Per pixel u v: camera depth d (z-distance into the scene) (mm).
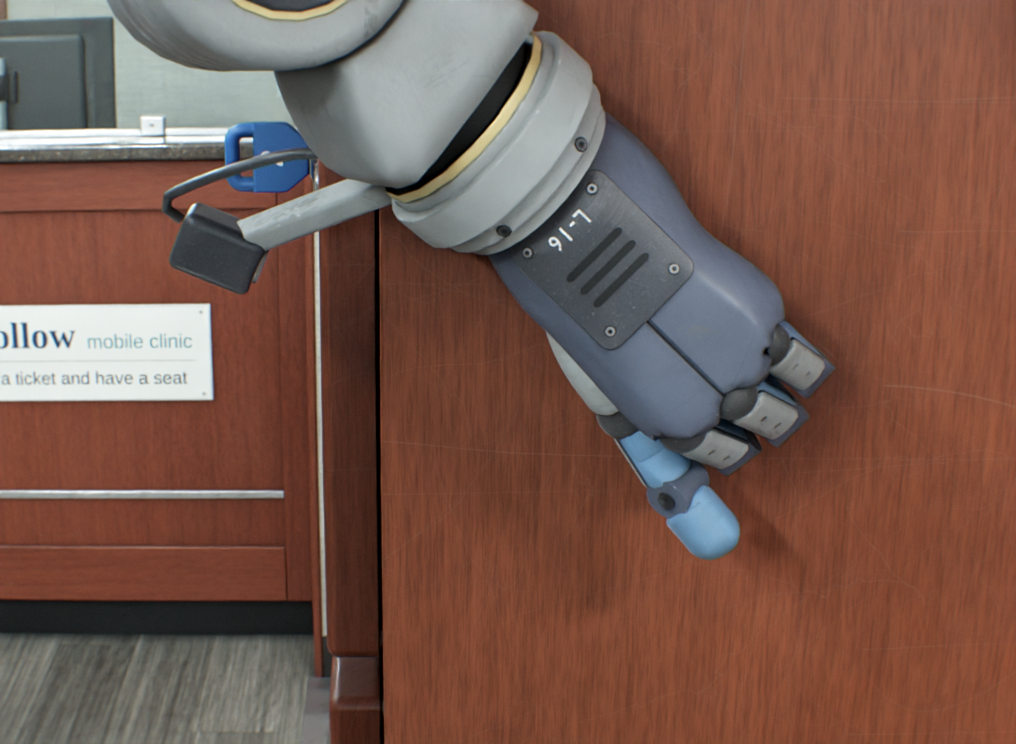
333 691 561
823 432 506
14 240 2684
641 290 413
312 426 2656
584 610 518
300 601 2950
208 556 2858
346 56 367
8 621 2926
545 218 401
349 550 536
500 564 511
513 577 513
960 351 501
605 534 511
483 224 395
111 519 2835
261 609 2950
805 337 497
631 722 530
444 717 525
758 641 525
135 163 2654
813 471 509
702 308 414
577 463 503
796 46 471
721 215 484
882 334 498
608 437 502
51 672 2775
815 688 532
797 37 470
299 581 2881
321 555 2725
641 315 415
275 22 350
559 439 501
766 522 513
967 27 472
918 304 496
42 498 2816
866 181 484
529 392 496
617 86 471
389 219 478
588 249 410
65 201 2663
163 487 2825
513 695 525
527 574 513
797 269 490
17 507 2818
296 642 2934
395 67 368
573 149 394
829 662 529
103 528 2839
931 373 503
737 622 523
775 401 440
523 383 495
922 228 489
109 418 2783
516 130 387
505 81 388
